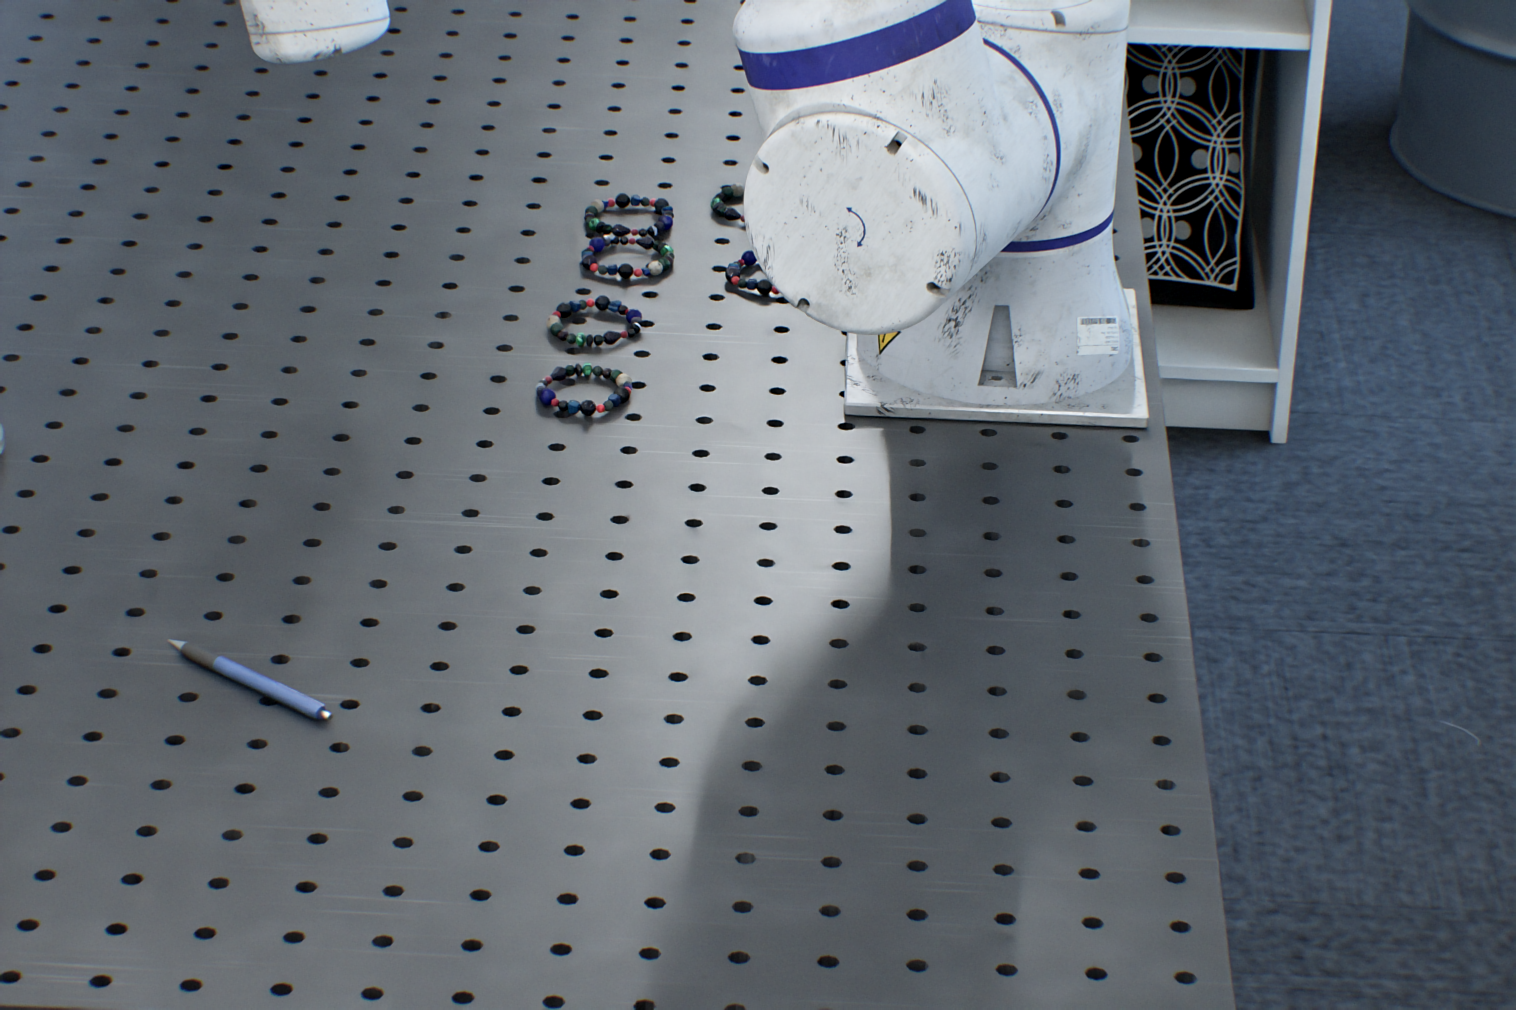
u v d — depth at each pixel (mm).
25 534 2716
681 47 3524
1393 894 3729
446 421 2881
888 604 2668
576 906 2344
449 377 2943
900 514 2779
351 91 3413
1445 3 5074
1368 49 5590
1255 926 3675
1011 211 2727
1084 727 2538
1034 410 2902
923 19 2649
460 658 2589
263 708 2527
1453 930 3679
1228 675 4071
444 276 3095
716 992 2272
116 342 2977
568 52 3506
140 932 2307
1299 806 3858
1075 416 2901
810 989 2278
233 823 2410
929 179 2641
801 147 2673
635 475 2818
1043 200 2792
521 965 2290
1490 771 3924
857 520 2769
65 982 2261
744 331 3026
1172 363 4492
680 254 3144
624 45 3524
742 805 2445
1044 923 2343
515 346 2992
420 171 3270
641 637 2620
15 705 2521
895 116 2651
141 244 3130
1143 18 4334
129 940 2299
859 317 2707
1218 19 4339
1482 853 3795
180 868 2366
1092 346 2918
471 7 3593
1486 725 4000
